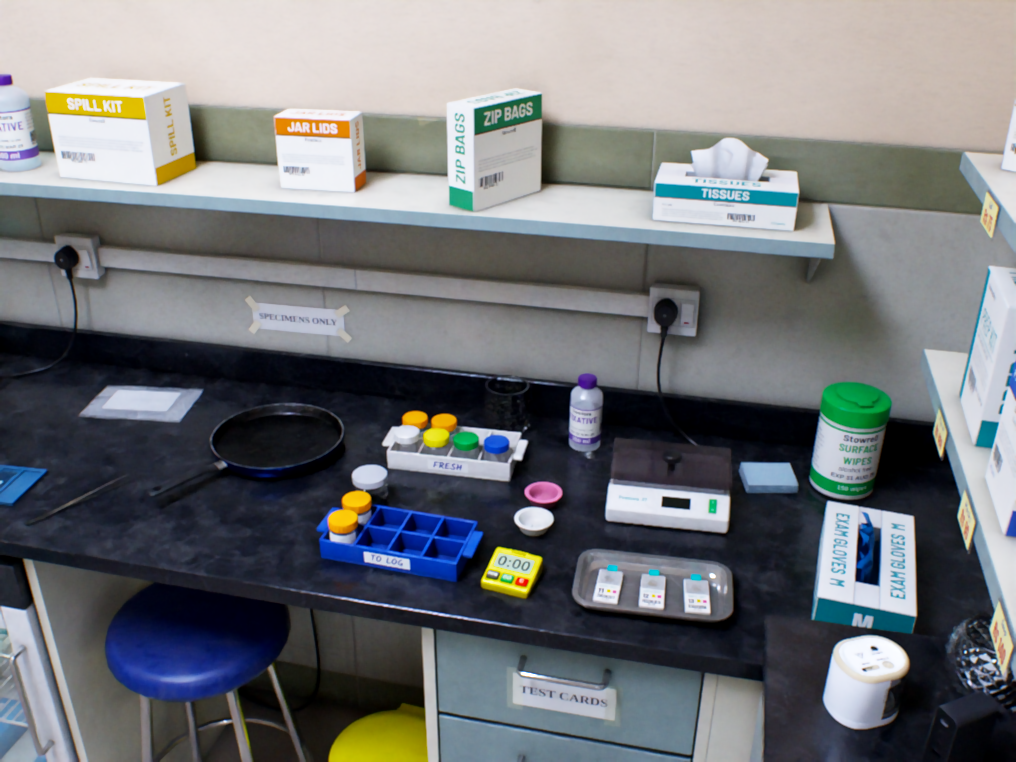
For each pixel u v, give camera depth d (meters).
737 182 1.483
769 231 1.468
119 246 1.940
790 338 1.712
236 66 1.729
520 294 1.771
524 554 1.445
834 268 1.640
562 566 1.466
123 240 1.935
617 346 1.793
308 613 2.265
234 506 1.600
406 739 1.847
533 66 1.613
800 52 1.511
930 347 1.661
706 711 1.377
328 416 1.825
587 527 1.554
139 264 1.928
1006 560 0.925
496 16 1.591
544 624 1.353
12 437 1.790
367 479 1.580
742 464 1.691
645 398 1.805
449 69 1.647
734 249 1.456
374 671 2.299
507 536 1.532
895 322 1.656
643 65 1.573
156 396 1.918
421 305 1.848
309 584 1.426
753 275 1.677
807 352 1.716
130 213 1.904
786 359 1.730
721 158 1.508
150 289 1.971
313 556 1.485
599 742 1.458
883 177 1.558
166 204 1.641
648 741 1.430
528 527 1.516
